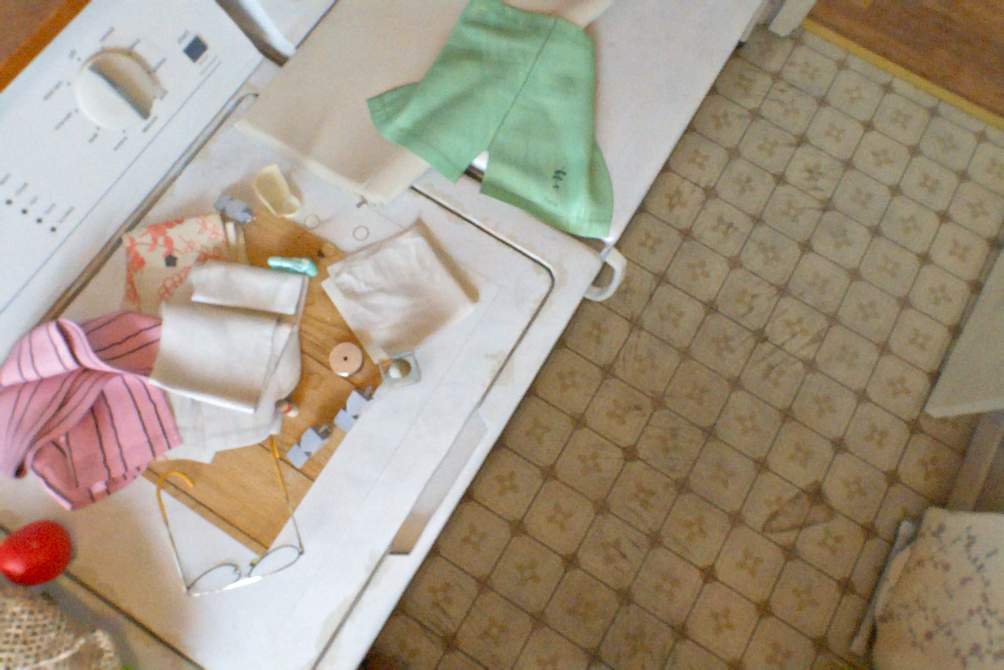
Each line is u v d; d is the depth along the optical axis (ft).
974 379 5.195
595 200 2.703
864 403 5.612
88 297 2.533
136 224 2.664
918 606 4.544
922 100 6.445
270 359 2.452
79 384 2.327
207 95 2.702
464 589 5.092
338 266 2.590
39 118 2.254
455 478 2.514
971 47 6.632
